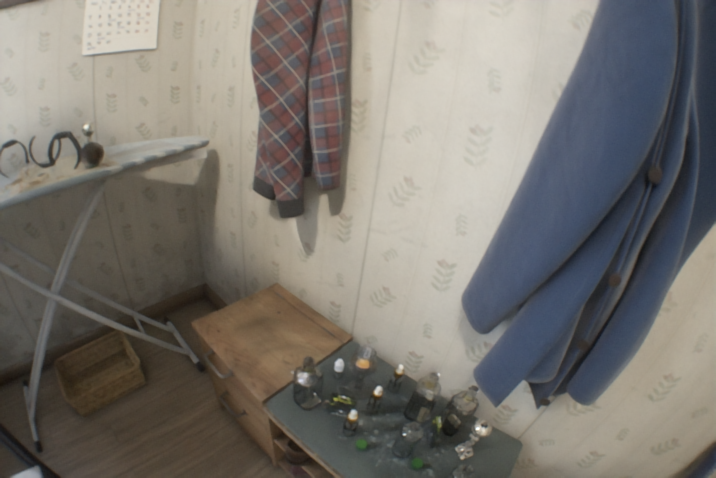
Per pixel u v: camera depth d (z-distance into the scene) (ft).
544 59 1.243
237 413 2.852
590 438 1.520
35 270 2.704
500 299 1.341
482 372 1.415
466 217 1.831
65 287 3.123
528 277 1.172
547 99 1.311
